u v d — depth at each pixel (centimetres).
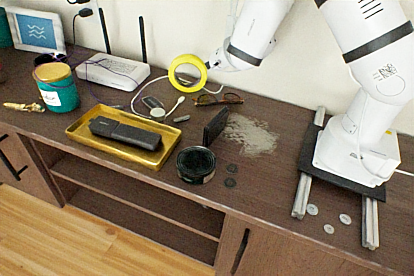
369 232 45.9
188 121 67.2
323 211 50.7
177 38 78.4
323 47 65.1
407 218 51.1
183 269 92.4
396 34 30.9
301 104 77.3
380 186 53.1
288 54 69.3
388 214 51.4
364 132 48.8
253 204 50.5
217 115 59.5
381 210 52.0
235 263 56.5
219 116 59.6
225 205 49.8
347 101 71.6
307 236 46.6
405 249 46.3
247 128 67.0
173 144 57.8
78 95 67.8
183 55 70.3
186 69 84.3
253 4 45.9
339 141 50.9
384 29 31.4
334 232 47.6
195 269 92.7
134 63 79.8
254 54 51.8
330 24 35.5
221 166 56.9
